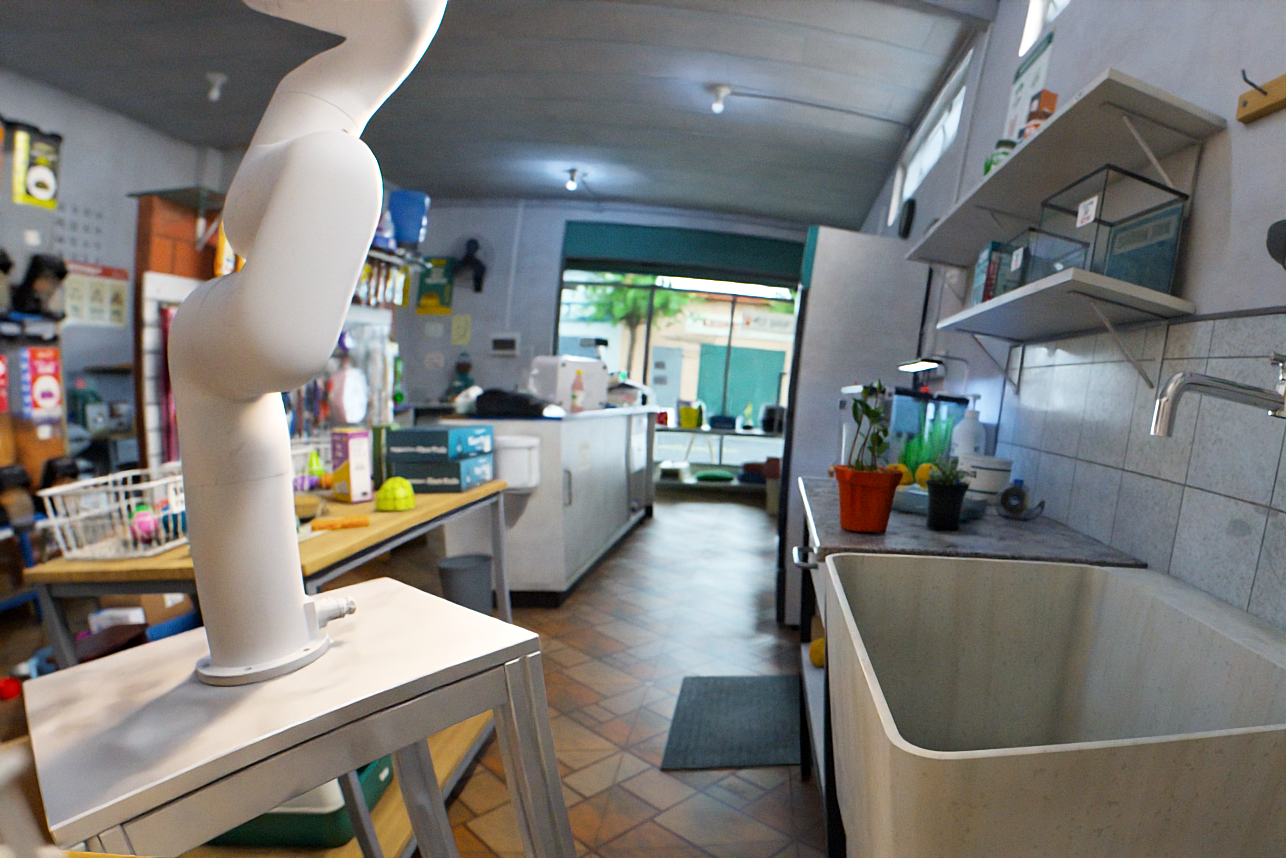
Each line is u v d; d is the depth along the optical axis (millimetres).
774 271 5909
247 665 274
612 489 3401
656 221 5123
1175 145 956
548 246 4684
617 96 2755
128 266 1268
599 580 3056
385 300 2478
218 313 184
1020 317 1237
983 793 390
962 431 1569
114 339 1316
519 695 467
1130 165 1071
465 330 4541
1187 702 781
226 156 1707
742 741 1880
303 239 215
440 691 386
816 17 2206
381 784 959
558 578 2516
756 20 2176
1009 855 420
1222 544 916
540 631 2306
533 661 478
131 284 1333
